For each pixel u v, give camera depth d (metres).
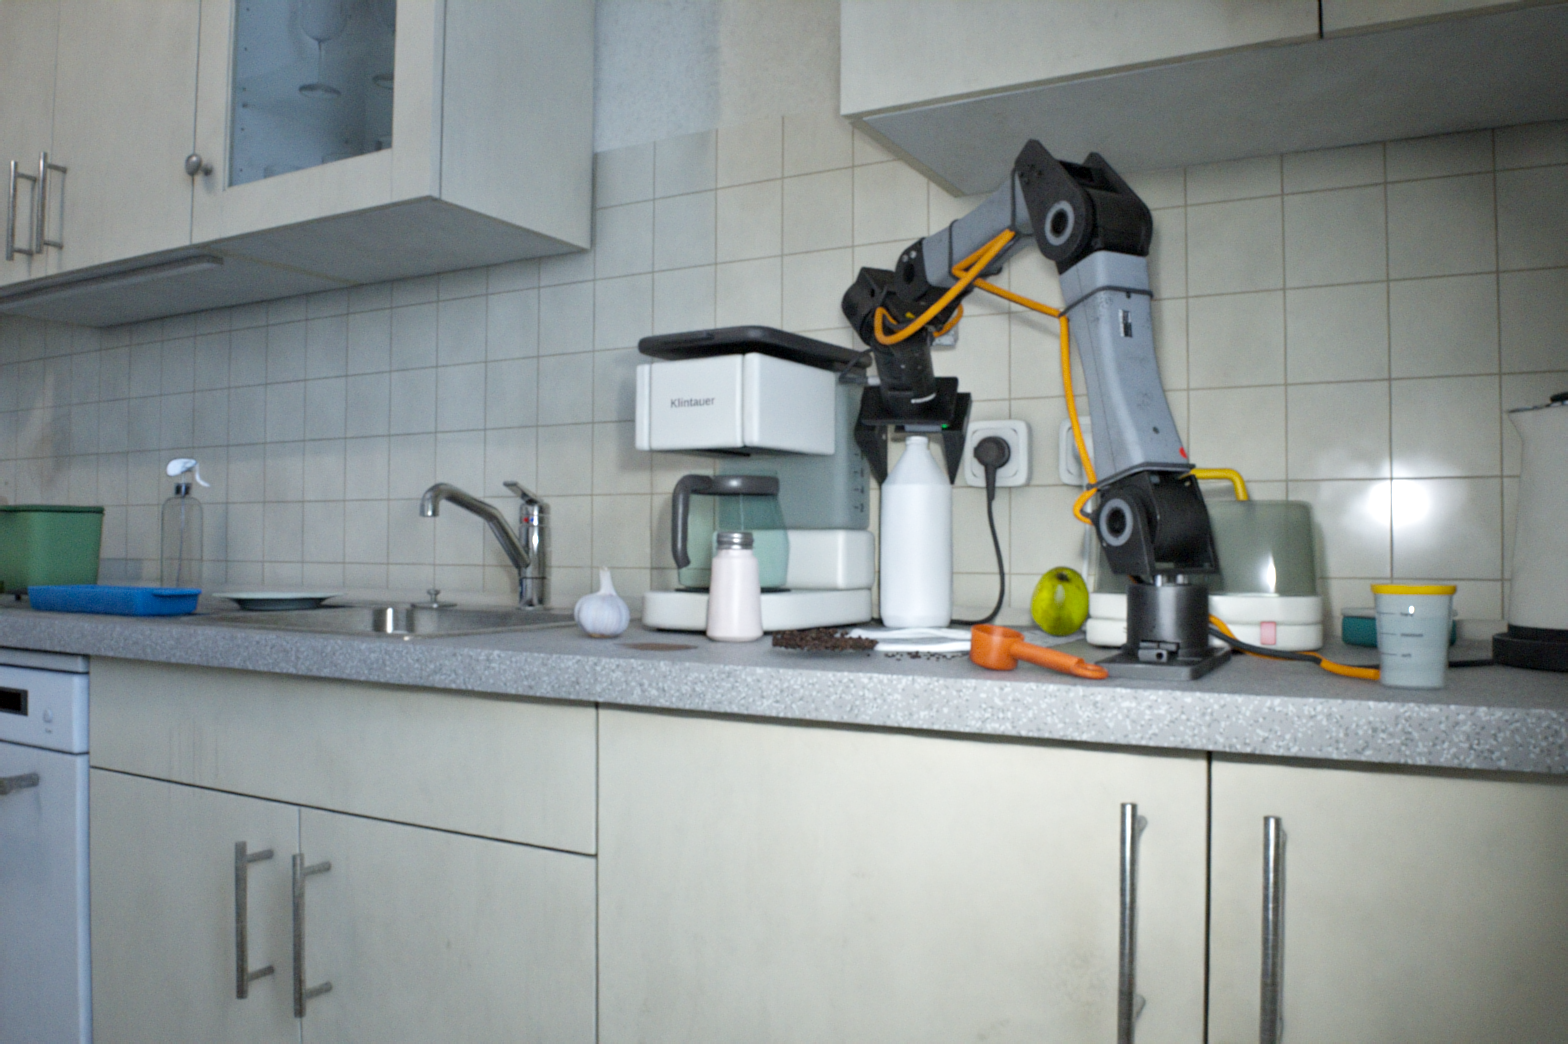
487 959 1.134
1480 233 1.243
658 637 1.252
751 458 1.449
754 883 0.994
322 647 1.198
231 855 1.321
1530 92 1.132
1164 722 0.800
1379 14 0.993
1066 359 1.027
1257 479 1.349
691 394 1.304
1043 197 1.038
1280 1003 0.795
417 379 1.986
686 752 1.029
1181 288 1.394
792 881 0.977
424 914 1.175
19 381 2.591
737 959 1.001
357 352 2.058
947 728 0.875
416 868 1.181
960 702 0.871
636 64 1.794
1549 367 1.210
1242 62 1.084
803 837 0.973
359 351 2.056
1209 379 1.377
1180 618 0.925
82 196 1.911
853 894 0.950
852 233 1.603
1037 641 1.203
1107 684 0.836
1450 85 1.123
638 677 1.009
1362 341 1.298
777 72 1.675
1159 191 1.408
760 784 0.994
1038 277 1.478
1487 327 1.238
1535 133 1.218
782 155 1.658
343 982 1.230
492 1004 1.130
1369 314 1.295
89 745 1.470
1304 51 1.055
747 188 1.684
